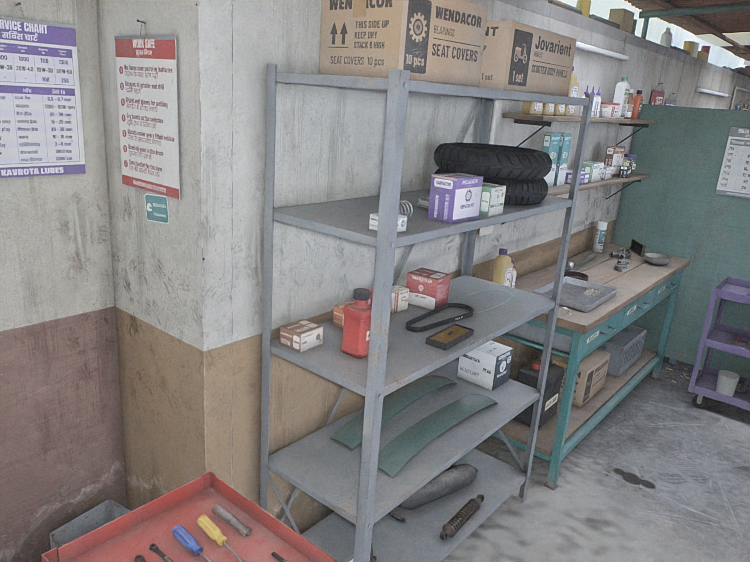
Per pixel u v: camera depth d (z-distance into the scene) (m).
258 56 1.650
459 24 1.642
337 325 2.057
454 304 2.326
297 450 2.083
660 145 4.095
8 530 1.952
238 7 1.566
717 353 4.111
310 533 2.301
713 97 5.737
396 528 2.362
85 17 1.757
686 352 4.237
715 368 4.137
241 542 1.405
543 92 2.085
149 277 1.869
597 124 3.656
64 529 2.032
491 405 2.489
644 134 4.146
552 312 2.551
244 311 1.835
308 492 1.896
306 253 1.982
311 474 1.959
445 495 2.579
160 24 1.592
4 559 1.965
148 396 2.016
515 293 2.567
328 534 2.303
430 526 2.386
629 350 3.806
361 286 2.251
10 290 1.780
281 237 1.879
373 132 2.093
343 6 1.607
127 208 1.875
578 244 3.903
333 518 2.391
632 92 3.667
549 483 2.914
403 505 2.429
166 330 1.864
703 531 2.689
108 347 2.068
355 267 2.196
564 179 3.142
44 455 1.985
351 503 1.836
